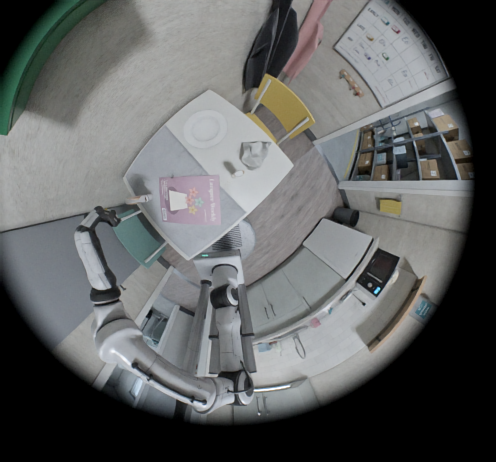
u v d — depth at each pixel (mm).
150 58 117
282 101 419
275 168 387
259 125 679
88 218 83
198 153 388
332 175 1127
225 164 387
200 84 342
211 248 852
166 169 385
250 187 386
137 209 628
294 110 398
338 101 446
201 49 179
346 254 430
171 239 380
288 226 1114
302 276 664
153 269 826
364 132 1049
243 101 747
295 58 362
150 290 548
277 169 387
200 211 376
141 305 323
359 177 918
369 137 838
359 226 662
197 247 380
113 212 154
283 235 1112
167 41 97
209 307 810
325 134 853
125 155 328
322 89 497
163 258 1101
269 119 1141
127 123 237
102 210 115
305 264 771
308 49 216
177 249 380
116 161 298
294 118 429
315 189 1123
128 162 371
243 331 135
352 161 1132
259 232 1114
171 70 199
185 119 392
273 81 354
